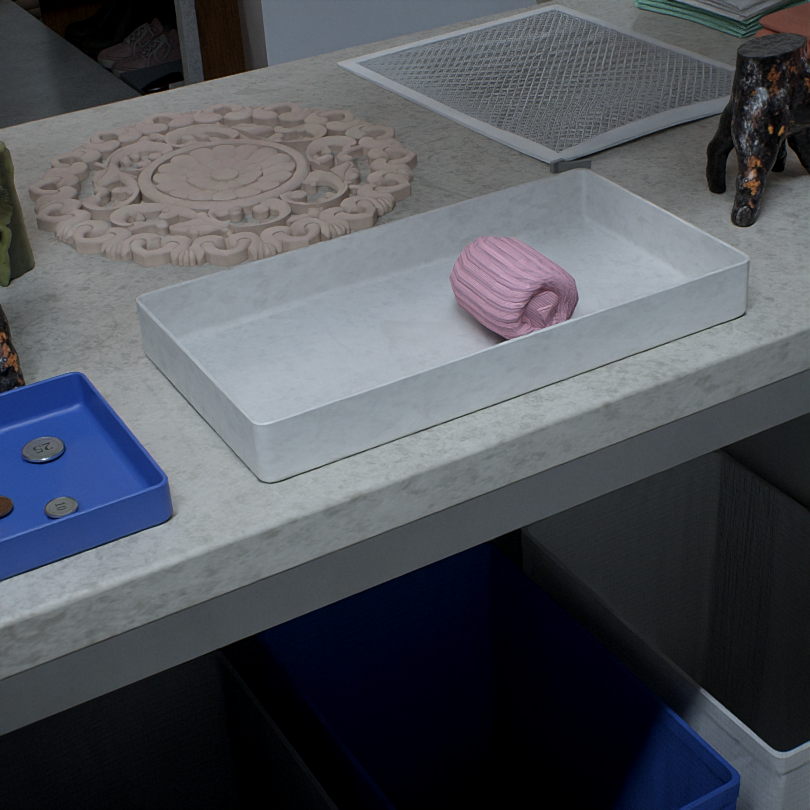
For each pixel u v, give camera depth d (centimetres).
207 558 77.4
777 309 95.5
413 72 136.2
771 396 99.9
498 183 114.3
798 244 103.1
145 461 80.6
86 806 140.8
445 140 122.1
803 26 120.4
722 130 108.1
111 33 398.7
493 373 86.0
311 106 130.1
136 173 117.5
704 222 106.8
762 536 162.0
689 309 91.9
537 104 127.4
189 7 295.1
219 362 92.7
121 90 332.6
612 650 144.3
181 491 81.4
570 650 143.5
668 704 138.1
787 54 103.2
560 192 106.0
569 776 152.6
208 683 141.6
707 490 166.7
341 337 94.7
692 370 90.1
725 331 93.4
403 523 83.4
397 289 99.9
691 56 135.2
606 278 99.8
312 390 89.4
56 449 84.5
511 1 254.7
